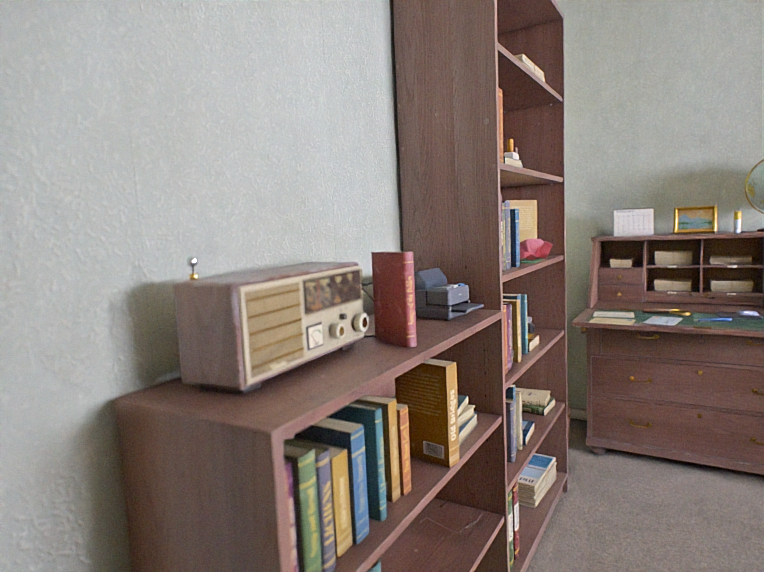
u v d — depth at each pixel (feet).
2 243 2.216
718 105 8.389
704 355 7.577
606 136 9.262
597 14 9.109
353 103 4.457
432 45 4.762
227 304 2.450
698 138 8.576
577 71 9.377
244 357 2.476
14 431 2.267
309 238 3.974
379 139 4.833
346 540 2.826
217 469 2.261
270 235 3.607
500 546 4.809
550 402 7.043
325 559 2.609
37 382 2.342
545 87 6.061
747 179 8.001
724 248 8.503
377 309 3.627
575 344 9.964
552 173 7.010
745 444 7.455
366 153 4.645
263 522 2.152
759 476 7.657
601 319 7.333
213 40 3.158
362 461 2.895
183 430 2.349
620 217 8.812
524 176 5.689
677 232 8.451
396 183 5.123
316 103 4.022
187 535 2.425
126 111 2.684
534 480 6.651
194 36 3.039
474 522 4.447
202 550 2.381
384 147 4.913
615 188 9.288
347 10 4.359
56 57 2.391
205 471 2.304
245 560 2.237
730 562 5.835
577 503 7.142
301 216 3.888
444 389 3.656
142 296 2.777
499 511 4.772
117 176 2.647
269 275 2.709
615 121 9.162
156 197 2.839
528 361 5.684
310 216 3.980
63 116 2.420
